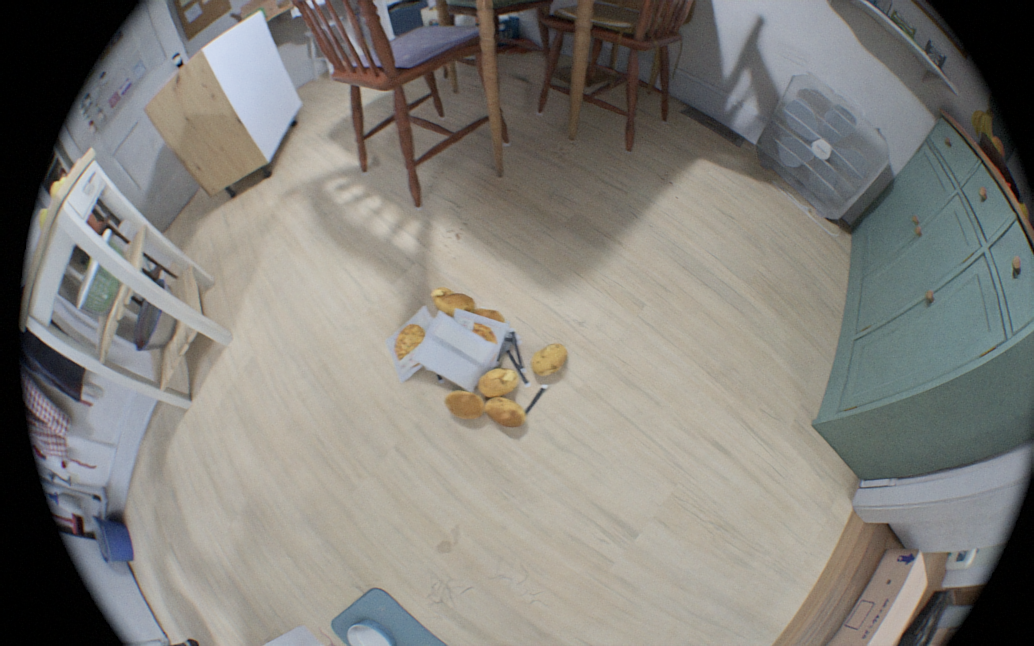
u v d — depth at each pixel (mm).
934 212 370
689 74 1138
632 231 934
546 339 807
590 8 589
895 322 505
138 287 374
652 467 692
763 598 529
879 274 667
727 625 511
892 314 530
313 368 771
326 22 417
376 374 770
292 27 1096
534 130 1121
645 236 928
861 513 557
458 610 559
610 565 607
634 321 826
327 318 826
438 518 647
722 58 952
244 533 570
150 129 543
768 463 680
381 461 691
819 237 977
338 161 1093
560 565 610
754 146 1175
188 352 775
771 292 868
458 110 1192
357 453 695
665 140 1125
